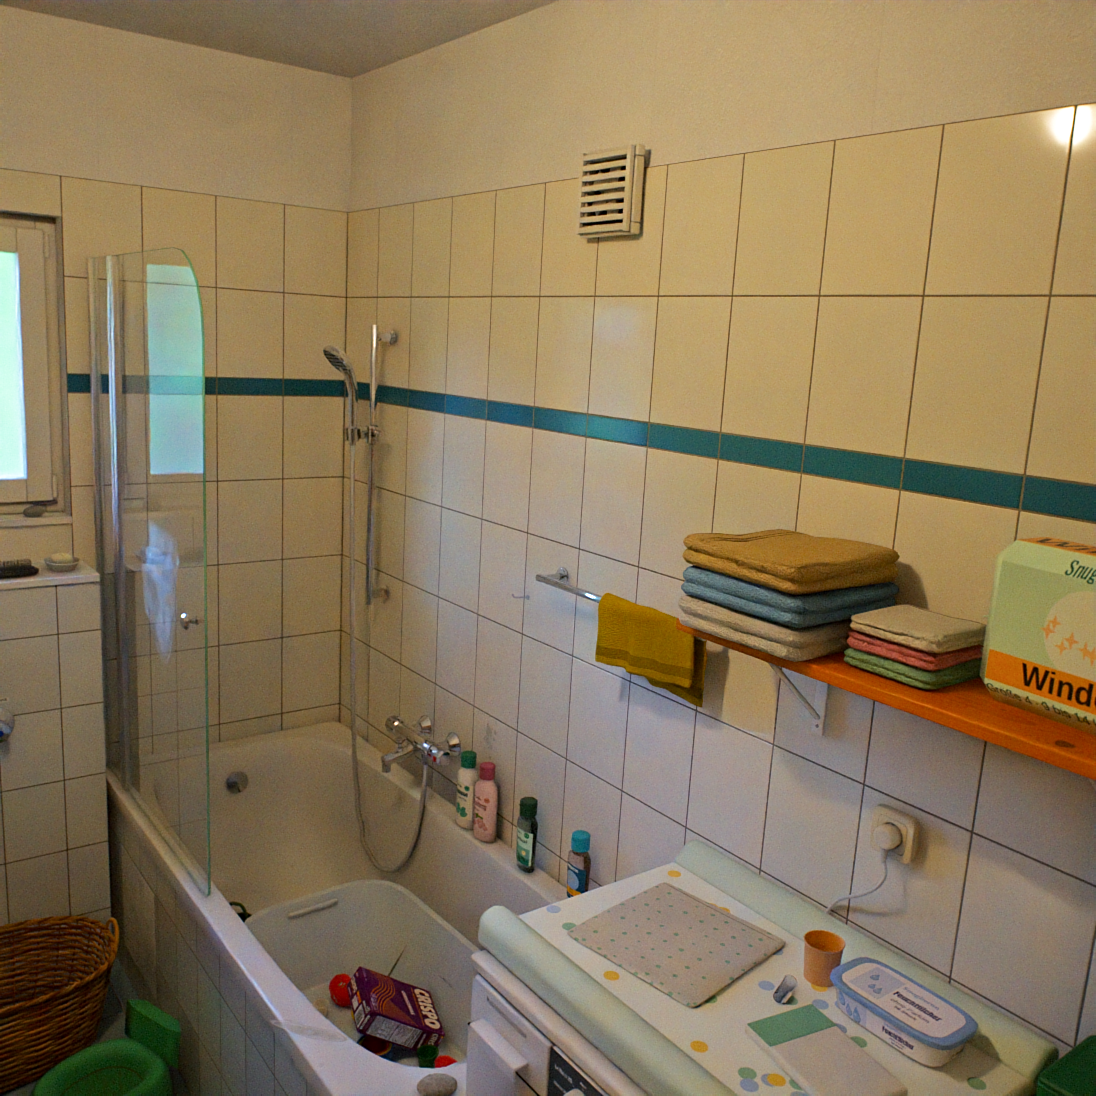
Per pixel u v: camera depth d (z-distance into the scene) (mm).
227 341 2945
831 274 1706
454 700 2793
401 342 2883
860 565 1543
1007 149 1449
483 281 2532
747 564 1540
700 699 1951
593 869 2348
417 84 2730
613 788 2269
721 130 1886
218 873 3050
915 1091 1322
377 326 2855
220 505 3024
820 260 1721
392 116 2848
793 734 1844
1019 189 1440
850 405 1695
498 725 2625
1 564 2702
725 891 1788
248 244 2928
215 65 2790
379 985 2444
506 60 2403
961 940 1600
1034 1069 1359
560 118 2258
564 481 2329
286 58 2835
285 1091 1914
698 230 1940
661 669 1985
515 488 2487
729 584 1583
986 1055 1398
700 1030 1420
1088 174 1363
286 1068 1900
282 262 2997
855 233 1662
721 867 1826
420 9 2346
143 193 2737
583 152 2204
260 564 3133
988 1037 1413
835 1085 1303
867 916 1742
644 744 2174
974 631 1436
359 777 3085
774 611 1516
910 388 1603
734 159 1856
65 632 2639
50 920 2691
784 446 1813
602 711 2280
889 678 1453
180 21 2536
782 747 1868
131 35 2653
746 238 1847
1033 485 1456
